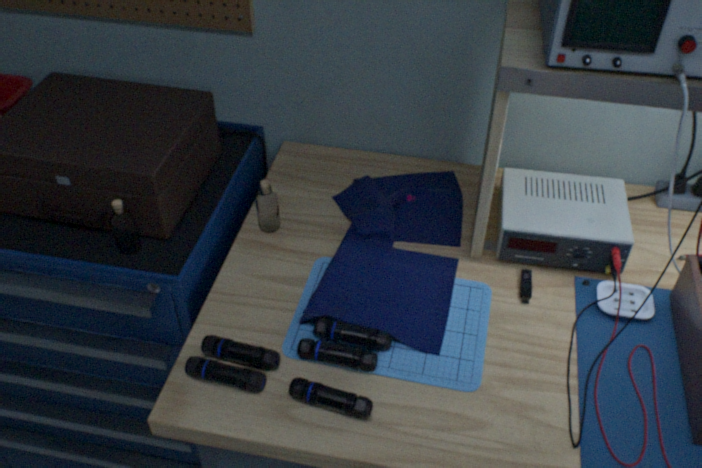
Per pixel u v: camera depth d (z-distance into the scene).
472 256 1.198
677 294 1.078
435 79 1.306
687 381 0.981
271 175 1.368
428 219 1.270
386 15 1.241
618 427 0.955
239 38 1.333
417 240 1.229
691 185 1.297
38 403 1.489
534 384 1.009
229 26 1.295
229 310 1.111
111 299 1.144
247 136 1.431
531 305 1.120
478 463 0.917
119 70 1.441
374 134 1.417
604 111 1.279
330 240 1.231
